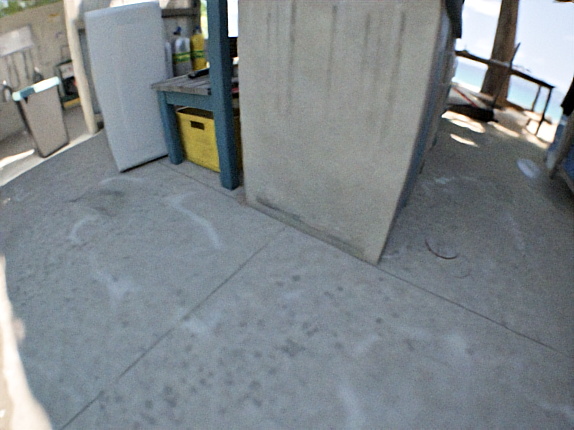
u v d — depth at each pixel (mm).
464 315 672
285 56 639
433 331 641
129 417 435
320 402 510
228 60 839
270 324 672
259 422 470
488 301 703
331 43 552
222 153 1063
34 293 649
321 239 926
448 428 426
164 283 757
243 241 917
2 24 1658
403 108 541
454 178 1346
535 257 848
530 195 1268
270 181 928
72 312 627
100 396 457
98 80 944
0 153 1811
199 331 642
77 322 605
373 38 490
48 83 1320
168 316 668
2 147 1972
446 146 1739
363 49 518
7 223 925
